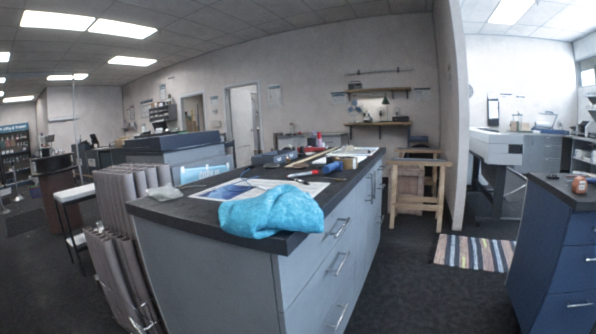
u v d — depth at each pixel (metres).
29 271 1.477
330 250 0.858
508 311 1.115
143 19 3.207
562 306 0.680
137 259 1.044
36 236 2.225
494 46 4.193
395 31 3.904
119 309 1.121
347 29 4.242
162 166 1.182
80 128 6.308
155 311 1.137
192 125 6.968
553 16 2.547
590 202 0.582
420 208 2.452
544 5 2.341
